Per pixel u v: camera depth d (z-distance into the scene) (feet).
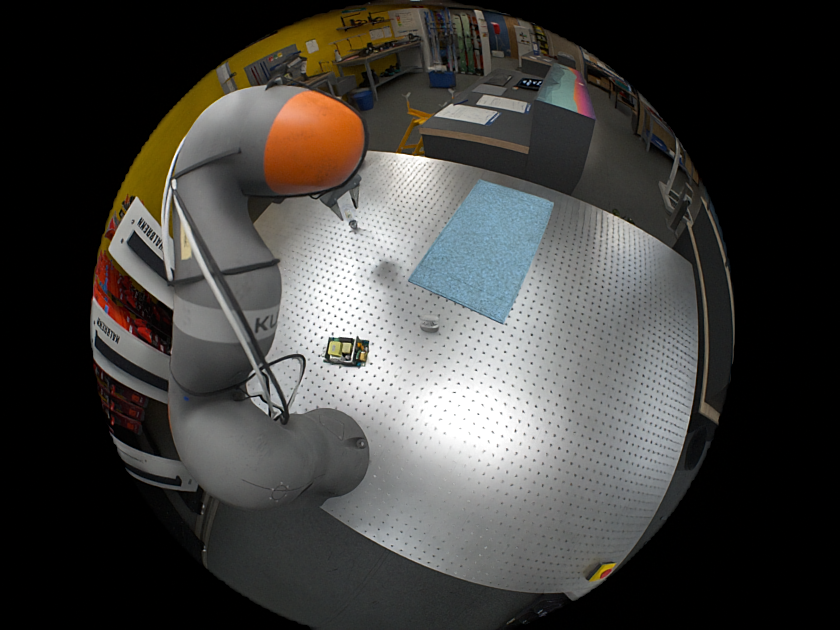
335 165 0.773
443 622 2.623
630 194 6.151
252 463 0.876
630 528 1.303
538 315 2.362
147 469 2.546
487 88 4.235
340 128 0.694
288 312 2.774
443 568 1.568
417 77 12.328
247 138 0.583
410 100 10.272
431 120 3.651
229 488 0.791
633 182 6.389
